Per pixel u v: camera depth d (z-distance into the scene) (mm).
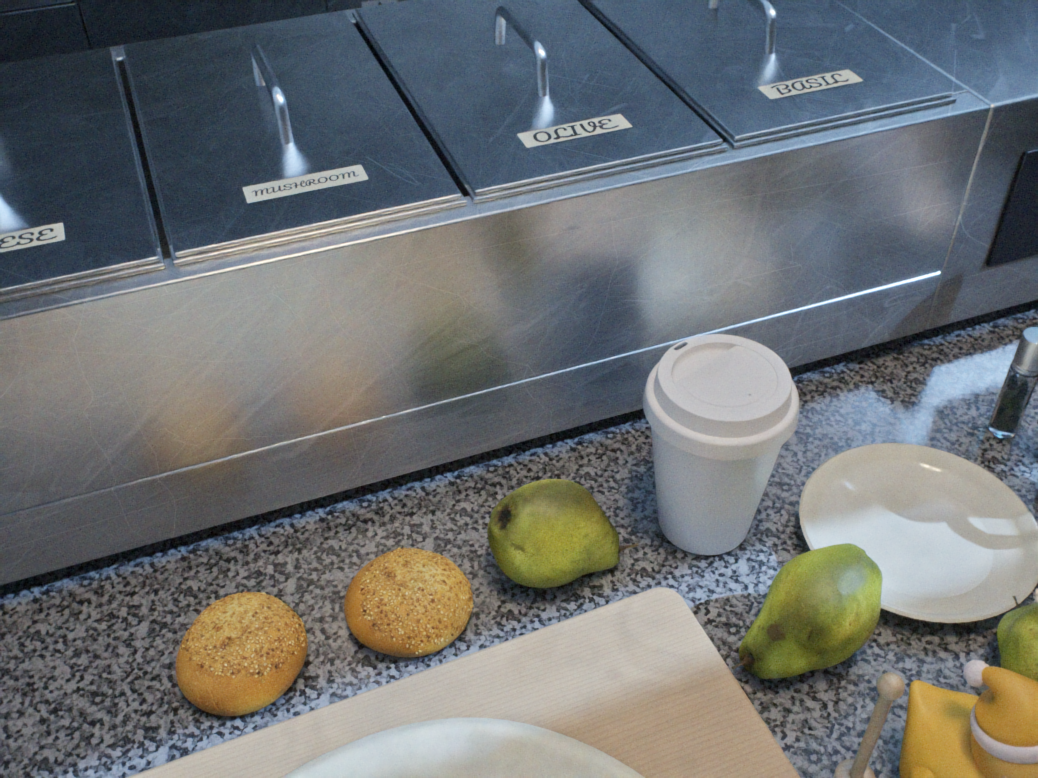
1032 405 798
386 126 677
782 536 706
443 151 661
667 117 684
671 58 746
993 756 511
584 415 749
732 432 605
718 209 675
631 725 583
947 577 674
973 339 855
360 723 585
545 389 719
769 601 611
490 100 702
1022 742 498
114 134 672
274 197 616
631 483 742
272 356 621
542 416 734
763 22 789
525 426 734
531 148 656
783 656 600
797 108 692
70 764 590
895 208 733
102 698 620
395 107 696
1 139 668
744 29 781
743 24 787
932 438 773
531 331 682
